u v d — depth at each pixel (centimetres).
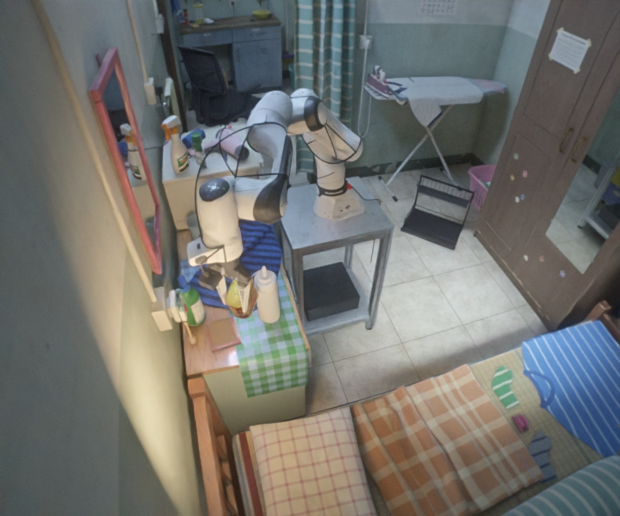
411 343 209.8
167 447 78.5
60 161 52.2
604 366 151.7
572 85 163.1
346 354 204.5
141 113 128.3
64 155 54.0
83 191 60.5
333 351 205.7
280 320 128.9
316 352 205.1
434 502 114.8
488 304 229.5
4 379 30.5
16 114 40.6
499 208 236.3
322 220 164.4
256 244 154.0
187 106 422.9
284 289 138.4
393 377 195.1
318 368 198.3
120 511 46.7
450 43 258.0
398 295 233.9
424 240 269.2
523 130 201.2
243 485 120.9
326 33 227.1
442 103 245.9
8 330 32.7
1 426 28.8
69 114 58.1
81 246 55.8
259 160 165.0
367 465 125.2
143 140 125.5
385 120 289.8
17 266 36.4
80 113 60.2
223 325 125.0
